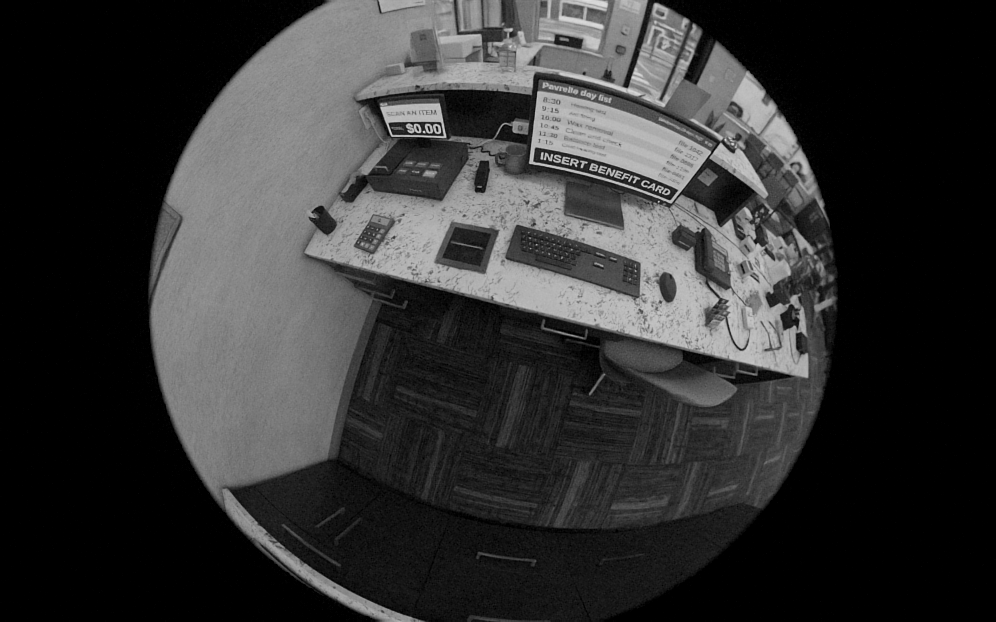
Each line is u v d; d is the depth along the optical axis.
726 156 0.482
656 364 0.823
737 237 0.731
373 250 0.695
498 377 1.273
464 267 0.673
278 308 0.652
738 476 0.840
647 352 0.840
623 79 1.988
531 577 0.474
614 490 0.998
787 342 0.536
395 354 1.321
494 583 0.427
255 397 0.539
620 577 0.398
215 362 0.369
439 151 0.747
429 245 0.706
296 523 0.378
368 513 0.679
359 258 0.700
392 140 0.933
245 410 0.480
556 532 0.918
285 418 0.696
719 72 1.023
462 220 0.735
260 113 0.304
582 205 0.737
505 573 0.495
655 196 0.613
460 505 1.008
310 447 0.850
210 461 0.245
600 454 1.094
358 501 0.736
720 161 0.480
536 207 0.750
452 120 0.831
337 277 0.975
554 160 0.618
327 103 0.529
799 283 0.480
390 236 0.724
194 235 0.254
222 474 0.276
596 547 0.676
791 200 1.457
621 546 0.649
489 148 0.869
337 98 0.557
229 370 0.427
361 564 0.351
